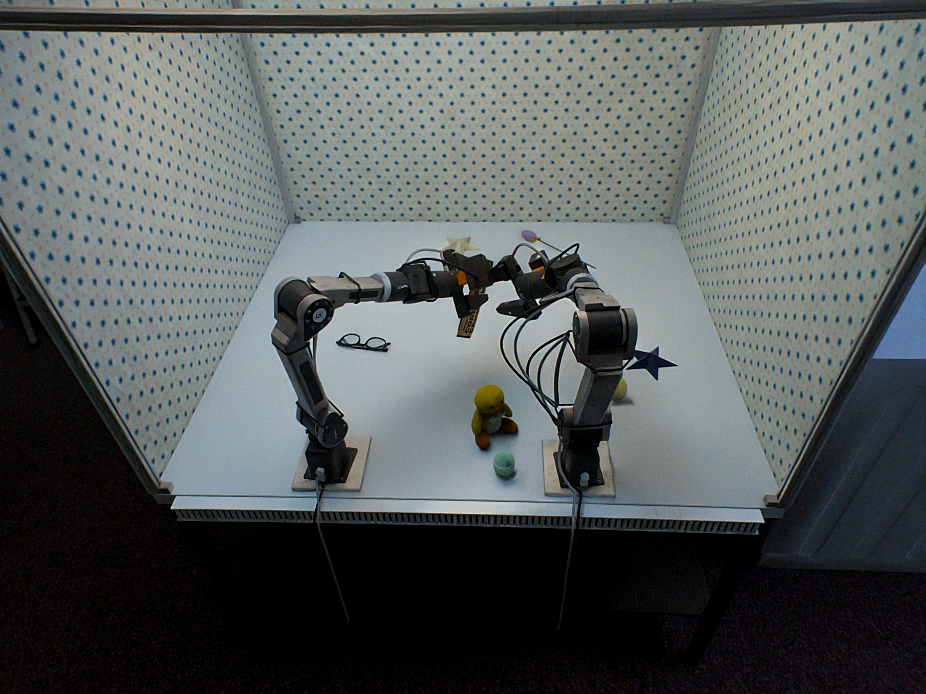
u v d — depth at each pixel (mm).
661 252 1917
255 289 1818
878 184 955
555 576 1705
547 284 1233
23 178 954
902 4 658
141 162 1252
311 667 1767
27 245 961
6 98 924
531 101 1813
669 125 1843
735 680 1720
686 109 1811
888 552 1875
